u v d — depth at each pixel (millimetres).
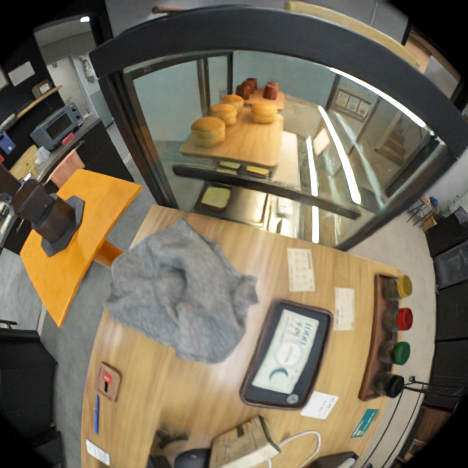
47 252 284
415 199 130
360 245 1286
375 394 151
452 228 791
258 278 295
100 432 119
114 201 359
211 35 68
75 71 1096
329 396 180
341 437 118
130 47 73
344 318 251
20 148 471
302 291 282
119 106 150
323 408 169
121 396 181
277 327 250
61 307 234
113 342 233
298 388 195
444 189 869
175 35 68
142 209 1471
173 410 180
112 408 162
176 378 212
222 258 308
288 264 306
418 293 996
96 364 206
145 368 216
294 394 188
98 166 1006
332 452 98
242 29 60
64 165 668
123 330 246
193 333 232
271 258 312
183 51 85
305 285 286
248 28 58
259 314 266
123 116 166
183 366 224
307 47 61
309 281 289
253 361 217
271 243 326
